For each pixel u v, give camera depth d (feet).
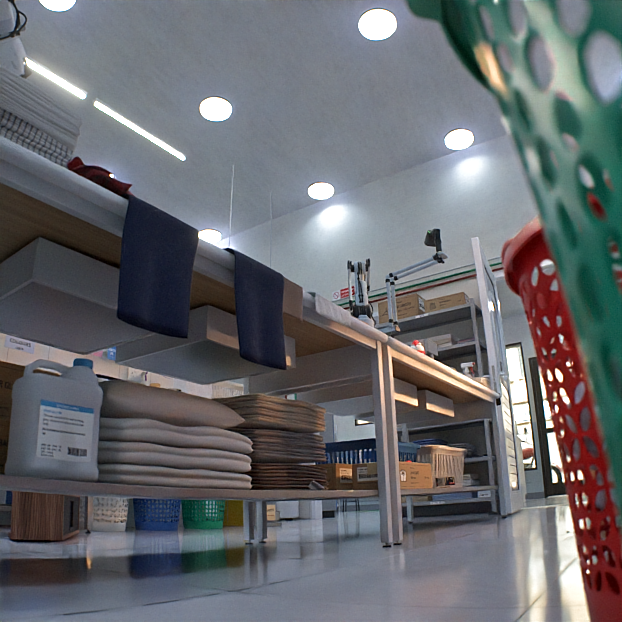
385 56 14.335
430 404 10.112
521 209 16.740
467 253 17.464
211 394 12.377
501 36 0.742
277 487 5.841
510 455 13.111
